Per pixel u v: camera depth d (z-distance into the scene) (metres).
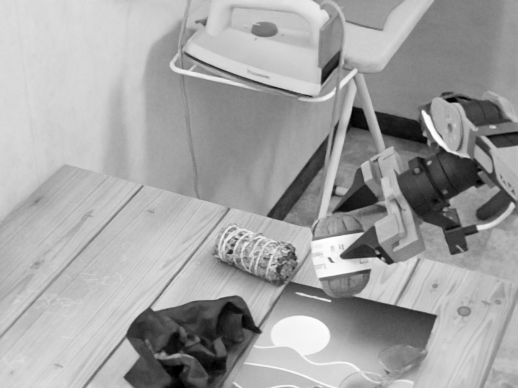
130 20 1.847
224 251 1.477
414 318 1.404
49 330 1.384
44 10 1.590
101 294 1.446
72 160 1.780
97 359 1.340
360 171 1.340
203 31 1.755
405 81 3.115
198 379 1.249
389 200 1.260
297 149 2.875
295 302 1.432
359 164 3.095
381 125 3.218
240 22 1.875
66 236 1.554
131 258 1.512
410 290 1.453
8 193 1.621
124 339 1.376
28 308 1.425
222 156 2.393
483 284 1.463
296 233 1.561
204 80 2.201
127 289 1.455
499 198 2.814
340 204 1.336
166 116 2.076
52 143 1.707
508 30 2.887
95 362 1.335
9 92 1.558
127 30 1.846
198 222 1.583
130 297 1.441
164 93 2.043
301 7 1.645
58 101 1.693
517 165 1.063
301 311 1.417
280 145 2.739
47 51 1.626
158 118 2.045
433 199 1.251
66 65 1.688
